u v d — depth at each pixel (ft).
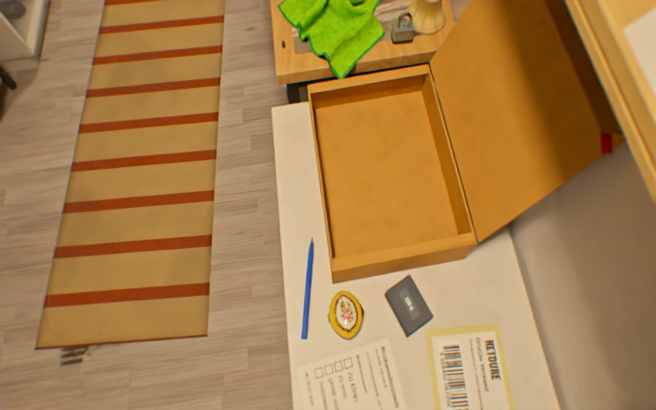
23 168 5.754
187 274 5.077
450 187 2.163
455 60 2.075
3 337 4.898
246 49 6.365
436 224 2.160
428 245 1.917
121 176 5.625
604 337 1.522
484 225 1.865
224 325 4.842
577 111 1.437
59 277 5.132
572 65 1.323
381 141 2.357
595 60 0.957
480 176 1.894
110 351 4.785
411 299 1.965
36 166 5.757
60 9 6.864
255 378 4.612
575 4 1.005
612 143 1.320
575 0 1.005
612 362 1.494
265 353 4.706
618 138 1.302
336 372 1.922
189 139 5.795
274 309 4.886
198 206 5.409
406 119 2.404
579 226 1.600
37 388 4.668
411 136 2.361
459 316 1.992
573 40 1.392
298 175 2.311
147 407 4.546
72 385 4.664
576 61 1.342
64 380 4.688
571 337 1.732
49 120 6.038
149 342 4.805
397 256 1.906
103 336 4.841
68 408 4.576
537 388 1.859
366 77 2.285
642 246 1.297
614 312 1.455
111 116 6.001
